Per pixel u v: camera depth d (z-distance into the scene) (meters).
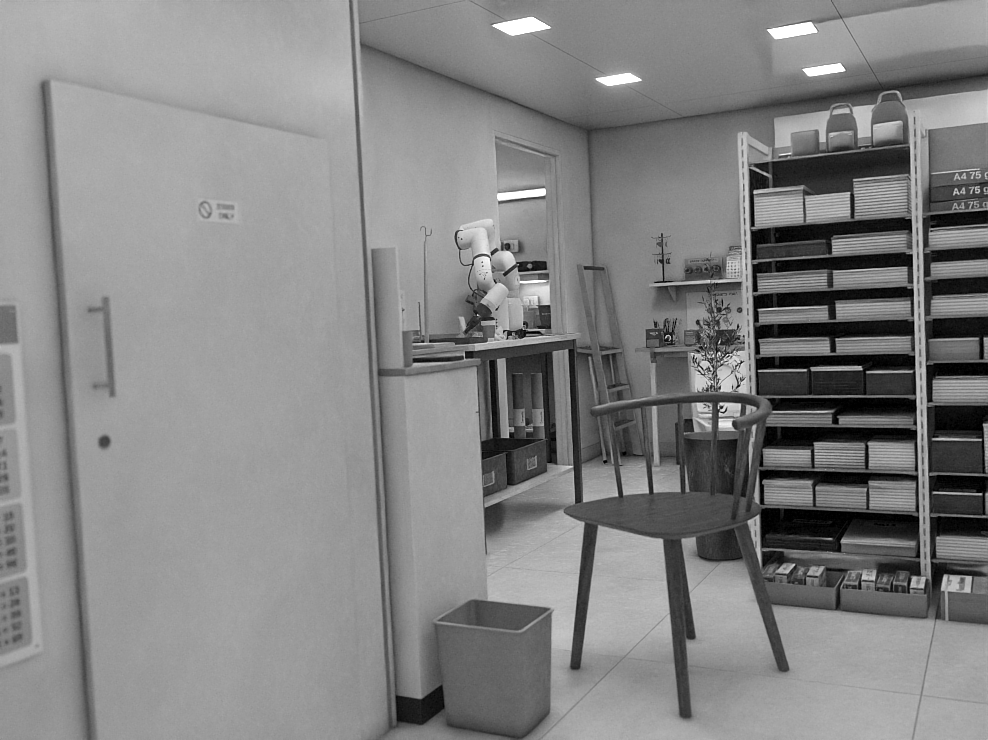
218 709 1.875
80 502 1.604
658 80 5.321
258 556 1.983
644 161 6.544
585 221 6.647
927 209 3.563
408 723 2.466
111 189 1.670
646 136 6.526
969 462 3.193
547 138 6.110
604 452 6.375
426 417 2.487
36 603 1.547
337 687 2.209
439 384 2.547
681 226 6.458
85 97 1.626
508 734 2.353
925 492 3.244
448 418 2.586
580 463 5.114
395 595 2.454
